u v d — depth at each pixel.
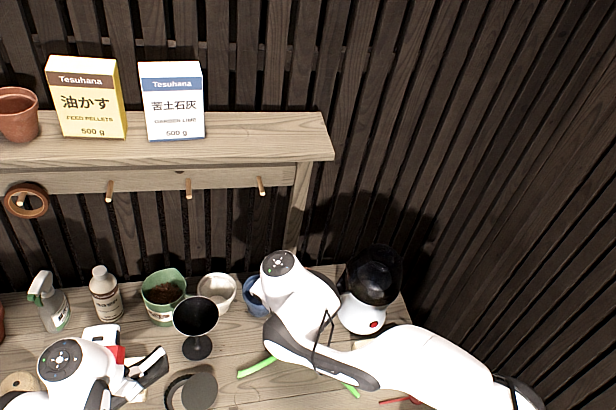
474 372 0.780
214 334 1.418
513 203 1.652
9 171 1.102
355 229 1.605
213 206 1.392
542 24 1.169
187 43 1.026
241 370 1.359
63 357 0.822
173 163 0.999
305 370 1.384
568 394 1.498
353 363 0.860
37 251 1.391
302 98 1.182
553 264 1.523
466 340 2.030
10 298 1.411
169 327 1.415
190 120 0.994
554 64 1.283
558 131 1.443
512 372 1.750
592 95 1.322
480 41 1.168
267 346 0.954
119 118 0.959
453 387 0.776
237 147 1.036
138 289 1.483
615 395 1.335
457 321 2.044
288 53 1.115
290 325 0.939
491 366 1.871
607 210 1.322
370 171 1.416
